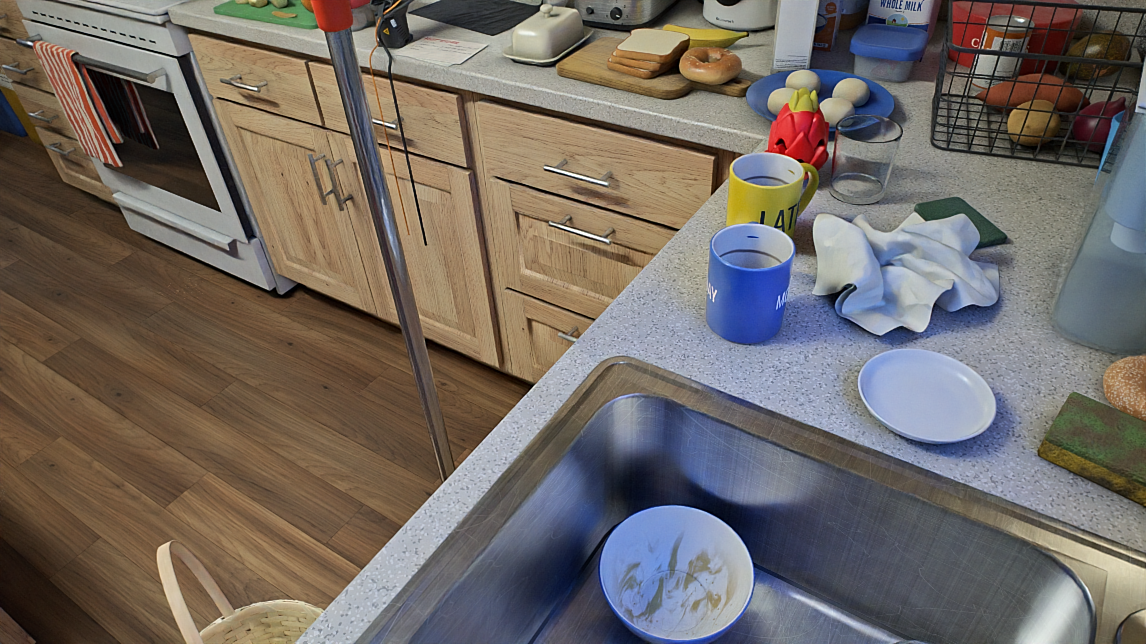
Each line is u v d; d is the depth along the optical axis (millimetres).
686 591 781
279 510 1791
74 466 1928
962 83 1247
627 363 774
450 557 613
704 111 1215
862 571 721
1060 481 640
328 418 2011
